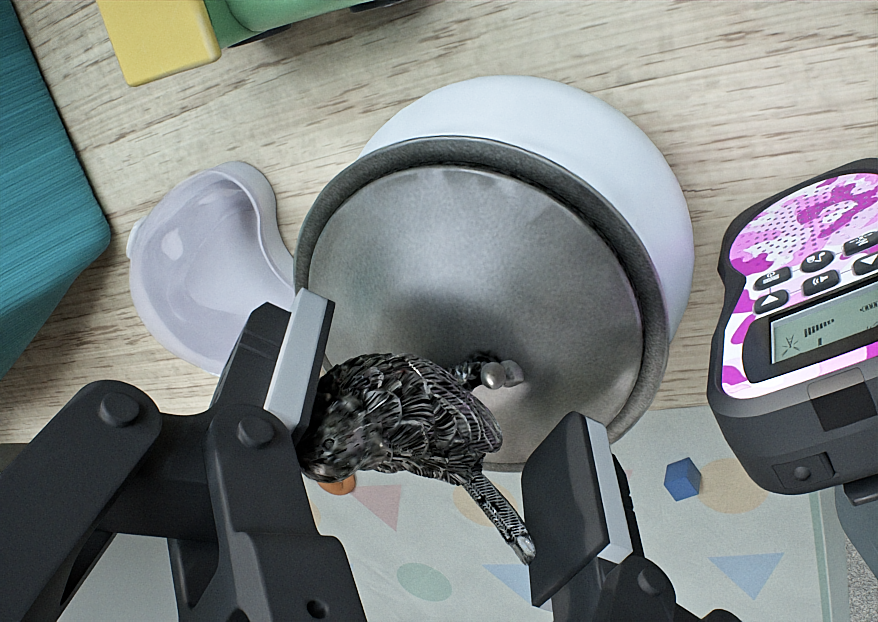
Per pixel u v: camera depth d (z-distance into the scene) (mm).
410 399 138
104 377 356
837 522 1005
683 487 1004
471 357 162
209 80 251
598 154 165
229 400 116
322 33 230
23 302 274
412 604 1413
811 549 1040
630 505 150
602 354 164
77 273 292
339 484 1275
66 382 371
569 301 158
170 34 181
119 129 275
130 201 292
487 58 218
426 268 160
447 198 158
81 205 286
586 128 170
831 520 1004
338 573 90
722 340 162
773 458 139
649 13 196
